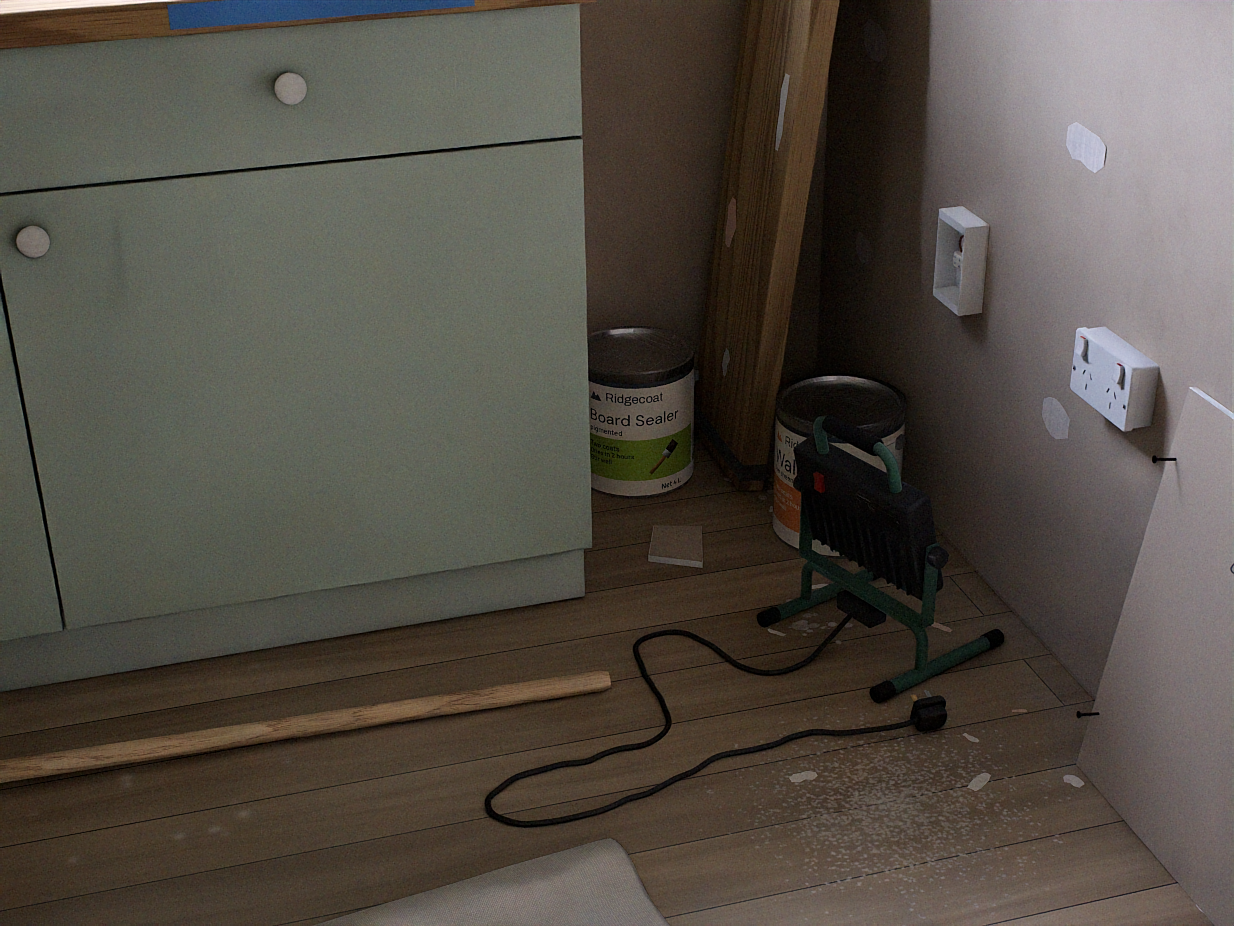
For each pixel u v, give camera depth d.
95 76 1.725
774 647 2.113
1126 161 1.785
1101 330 1.861
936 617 2.167
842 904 1.709
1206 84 1.635
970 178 2.124
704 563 2.291
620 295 2.562
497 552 2.094
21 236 1.747
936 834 1.800
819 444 2.029
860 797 1.855
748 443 2.423
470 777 1.896
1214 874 1.673
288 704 2.022
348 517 2.017
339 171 1.836
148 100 1.750
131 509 1.938
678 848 1.787
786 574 2.264
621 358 2.423
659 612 2.187
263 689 2.049
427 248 1.901
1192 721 1.707
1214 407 1.678
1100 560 1.949
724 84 2.463
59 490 1.904
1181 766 1.723
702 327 2.575
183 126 1.770
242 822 1.834
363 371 1.943
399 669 2.082
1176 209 1.711
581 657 2.100
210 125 1.777
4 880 1.758
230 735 1.924
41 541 1.924
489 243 1.918
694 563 2.281
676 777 1.881
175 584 1.993
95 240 1.796
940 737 1.948
